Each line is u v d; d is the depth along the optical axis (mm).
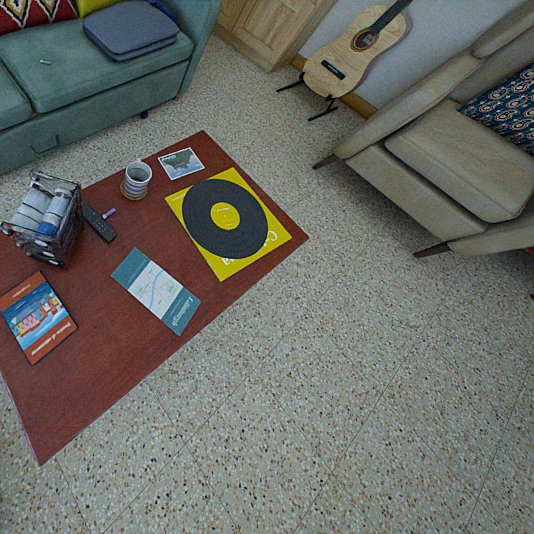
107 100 1209
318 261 1253
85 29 1148
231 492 838
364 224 1383
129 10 1149
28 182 1290
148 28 1103
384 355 1083
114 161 1405
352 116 1796
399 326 1147
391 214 1433
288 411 956
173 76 1371
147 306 658
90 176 1344
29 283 645
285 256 767
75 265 691
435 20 1360
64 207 524
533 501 908
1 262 675
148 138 1507
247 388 977
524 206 994
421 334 1140
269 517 820
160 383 955
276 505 834
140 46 1082
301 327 1101
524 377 1101
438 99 992
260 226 796
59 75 1027
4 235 709
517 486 923
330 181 1499
